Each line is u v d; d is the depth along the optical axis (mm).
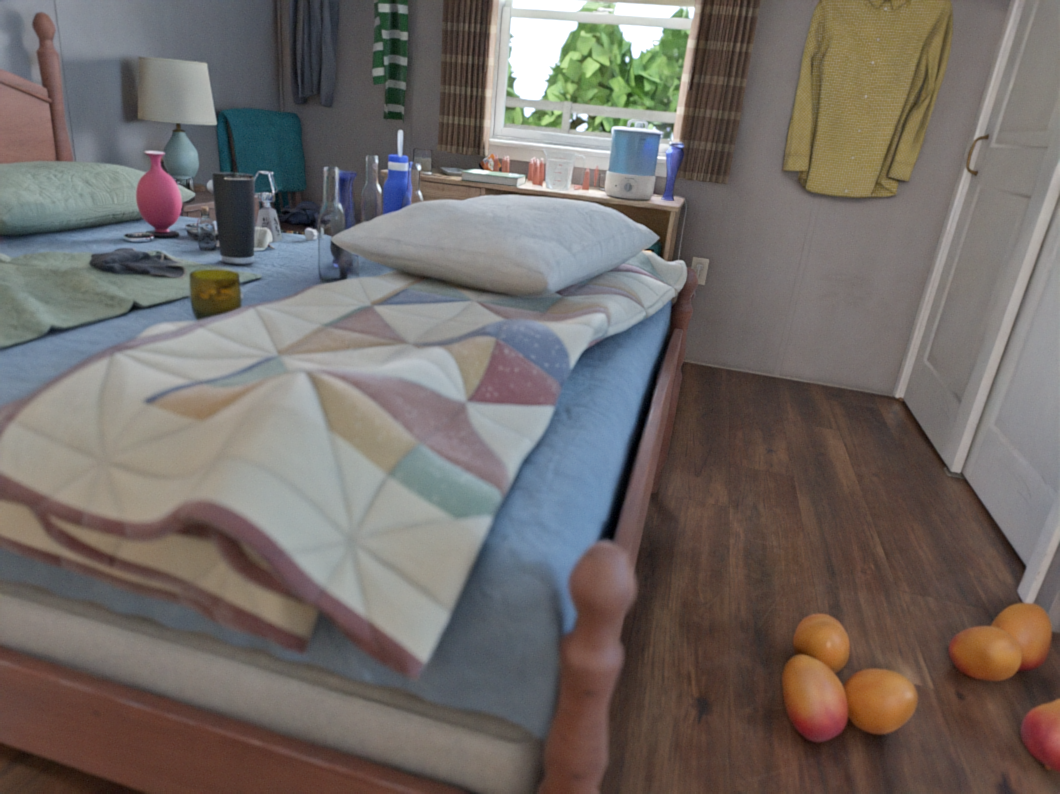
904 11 2545
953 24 2612
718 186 3002
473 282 1292
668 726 1280
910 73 2596
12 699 873
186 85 2411
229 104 3031
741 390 2992
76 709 845
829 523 2015
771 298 3096
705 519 1973
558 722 665
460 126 3102
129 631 828
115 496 659
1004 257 2277
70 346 1059
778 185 2941
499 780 743
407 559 644
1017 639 1456
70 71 2284
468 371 901
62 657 865
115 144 2502
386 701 766
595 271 1451
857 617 1626
